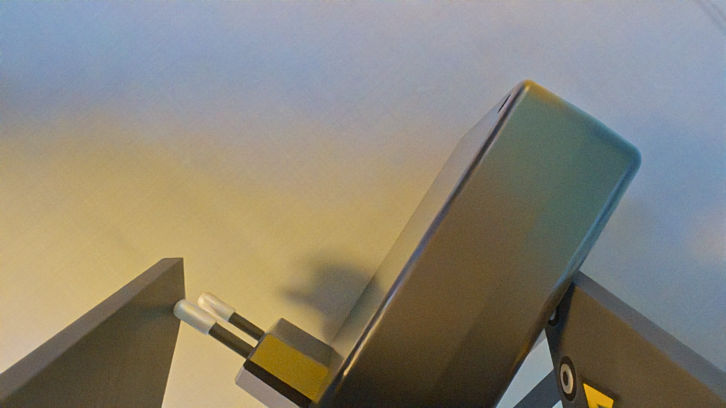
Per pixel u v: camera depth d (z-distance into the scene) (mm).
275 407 108
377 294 110
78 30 153
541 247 96
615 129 159
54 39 153
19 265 148
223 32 155
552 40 160
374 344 94
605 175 97
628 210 158
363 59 157
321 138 155
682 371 66
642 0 162
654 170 159
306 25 157
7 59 152
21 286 148
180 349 149
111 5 154
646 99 160
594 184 97
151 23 154
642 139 159
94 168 151
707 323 157
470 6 159
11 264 148
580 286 98
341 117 155
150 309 101
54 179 150
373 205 154
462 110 157
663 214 158
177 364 149
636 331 77
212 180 152
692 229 158
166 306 109
